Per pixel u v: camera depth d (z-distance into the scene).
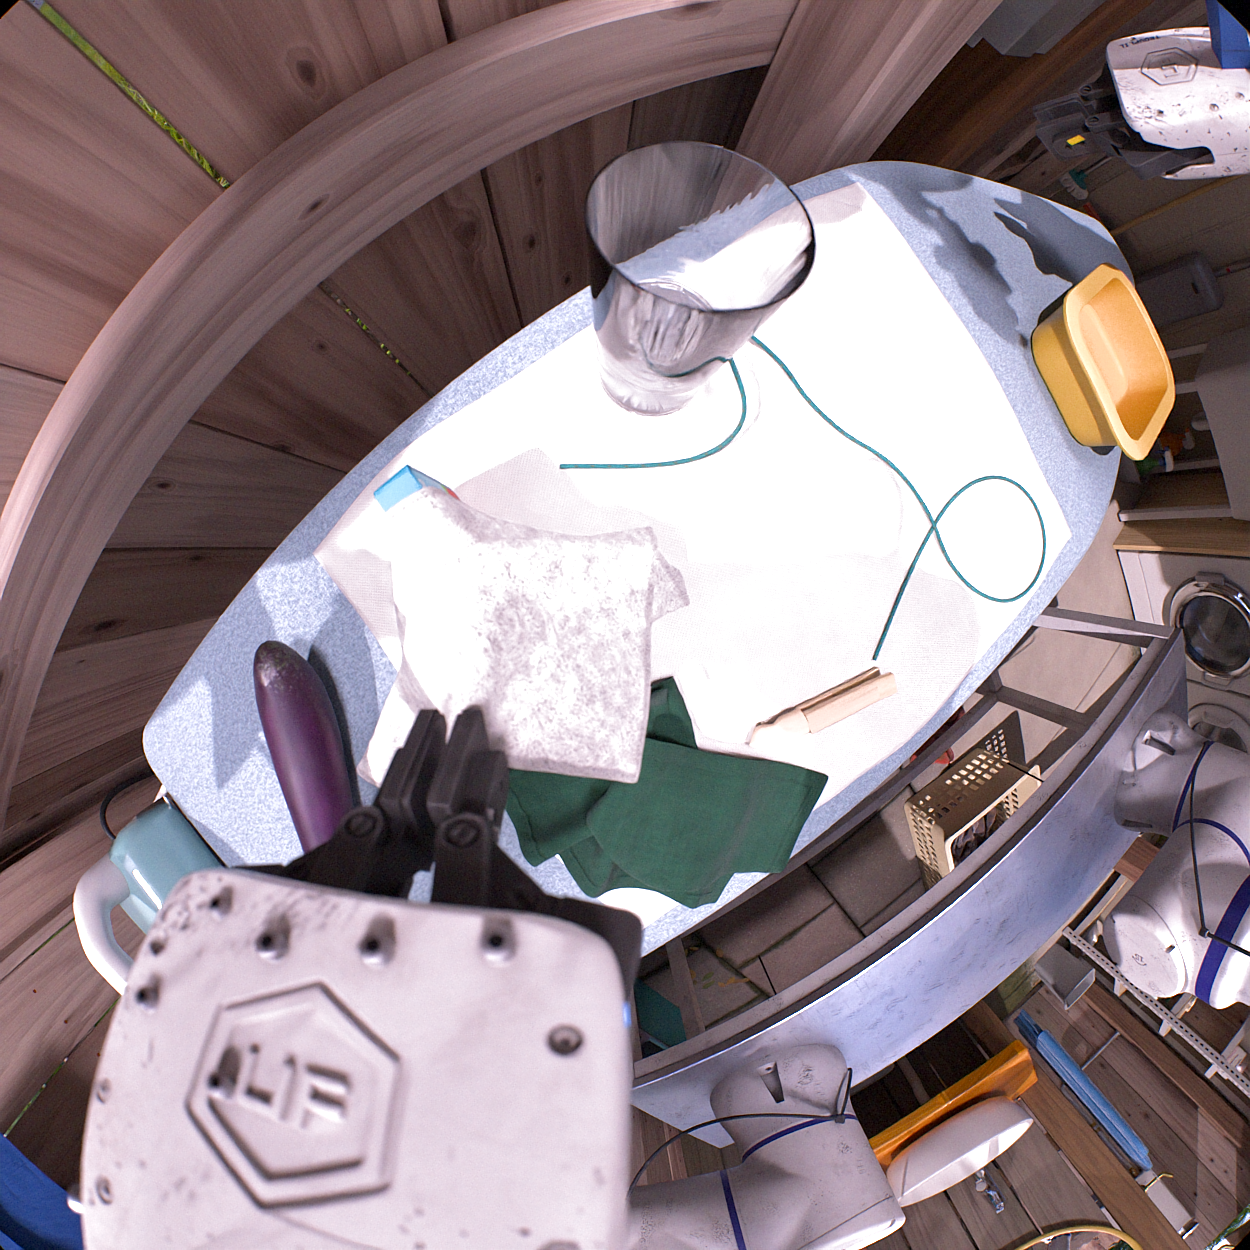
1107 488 0.288
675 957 0.993
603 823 0.249
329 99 0.119
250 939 0.062
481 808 0.120
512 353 0.249
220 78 0.067
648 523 0.268
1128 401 0.260
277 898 0.071
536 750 0.172
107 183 0.070
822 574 0.279
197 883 0.070
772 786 0.290
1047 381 0.264
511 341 0.249
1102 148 0.092
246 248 0.149
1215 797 0.288
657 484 0.265
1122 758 0.454
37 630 0.194
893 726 0.297
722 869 0.281
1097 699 1.338
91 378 0.134
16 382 0.099
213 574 0.453
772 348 0.257
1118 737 0.446
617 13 0.123
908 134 0.335
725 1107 0.437
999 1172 0.454
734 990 1.372
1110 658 1.318
